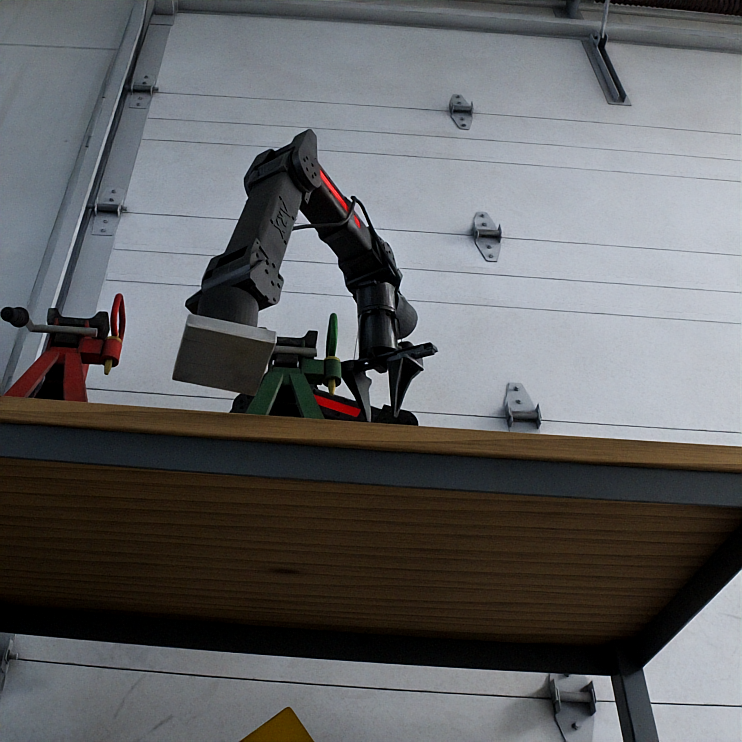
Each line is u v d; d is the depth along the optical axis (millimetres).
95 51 2615
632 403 1645
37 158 2229
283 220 988
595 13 2901
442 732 1218
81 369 1098
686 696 1256
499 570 1004
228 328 775
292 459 827
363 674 1275
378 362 1211
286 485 896
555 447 836
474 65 2516
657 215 2051
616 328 1783
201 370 814
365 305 1232
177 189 2065
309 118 2294
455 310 1807
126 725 1215
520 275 1885
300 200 1063
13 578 1111
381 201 2054
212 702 1241
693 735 1215
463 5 2900
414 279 1869
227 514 948
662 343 1757
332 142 2219
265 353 789
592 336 1766
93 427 843
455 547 969
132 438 839
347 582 1051
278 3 2660
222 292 824
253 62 2489
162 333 1740
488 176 2138
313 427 846
